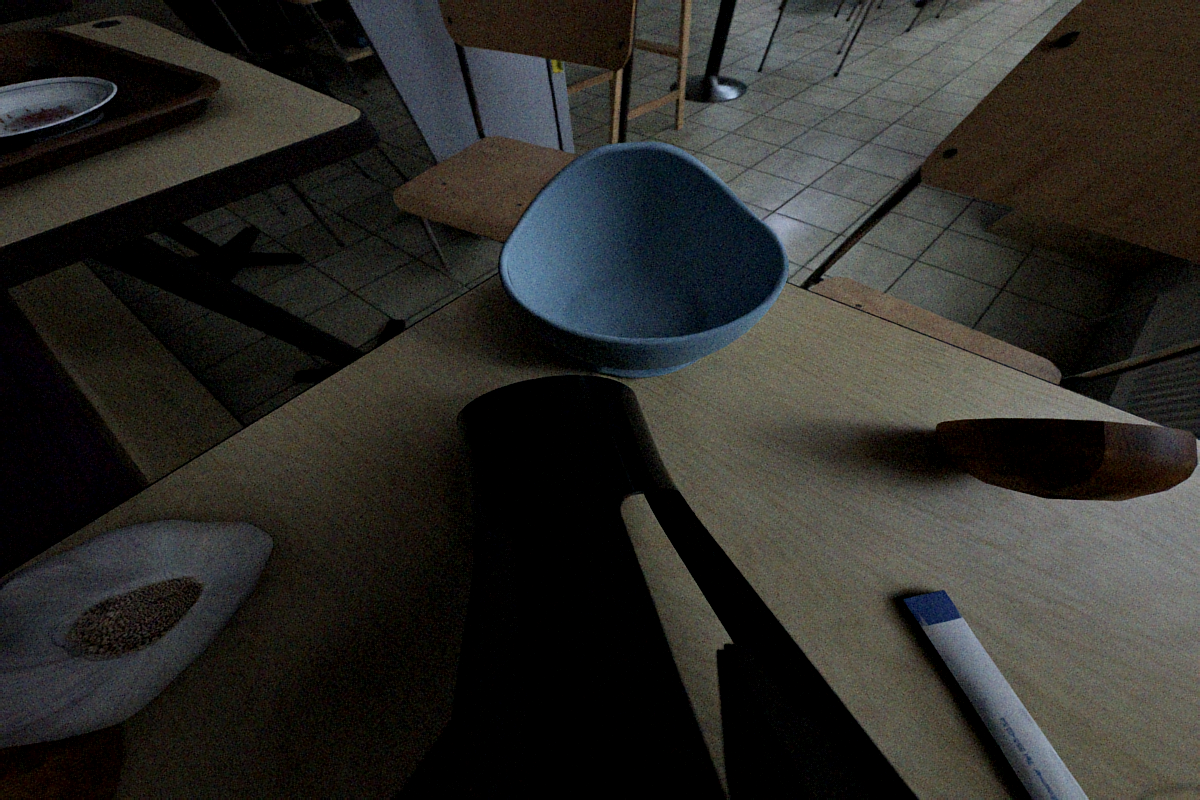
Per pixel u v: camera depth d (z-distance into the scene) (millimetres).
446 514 140
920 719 106
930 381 164
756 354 174
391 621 122
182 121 313
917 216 1297
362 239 1322
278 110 327
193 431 706
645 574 127
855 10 2419
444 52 760
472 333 186
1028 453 107
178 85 336
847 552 129
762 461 147
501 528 115
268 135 303
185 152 292
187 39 434
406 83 787
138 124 293
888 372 167
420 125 874
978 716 106
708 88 1827
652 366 132
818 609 120
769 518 136
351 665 116
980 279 1130
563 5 557
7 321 618
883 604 121
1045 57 299
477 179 750
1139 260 1081
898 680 110
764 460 147
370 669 116
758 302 139
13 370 536
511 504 83
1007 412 155
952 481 141
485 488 91
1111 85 294
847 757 77
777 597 123
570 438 92
